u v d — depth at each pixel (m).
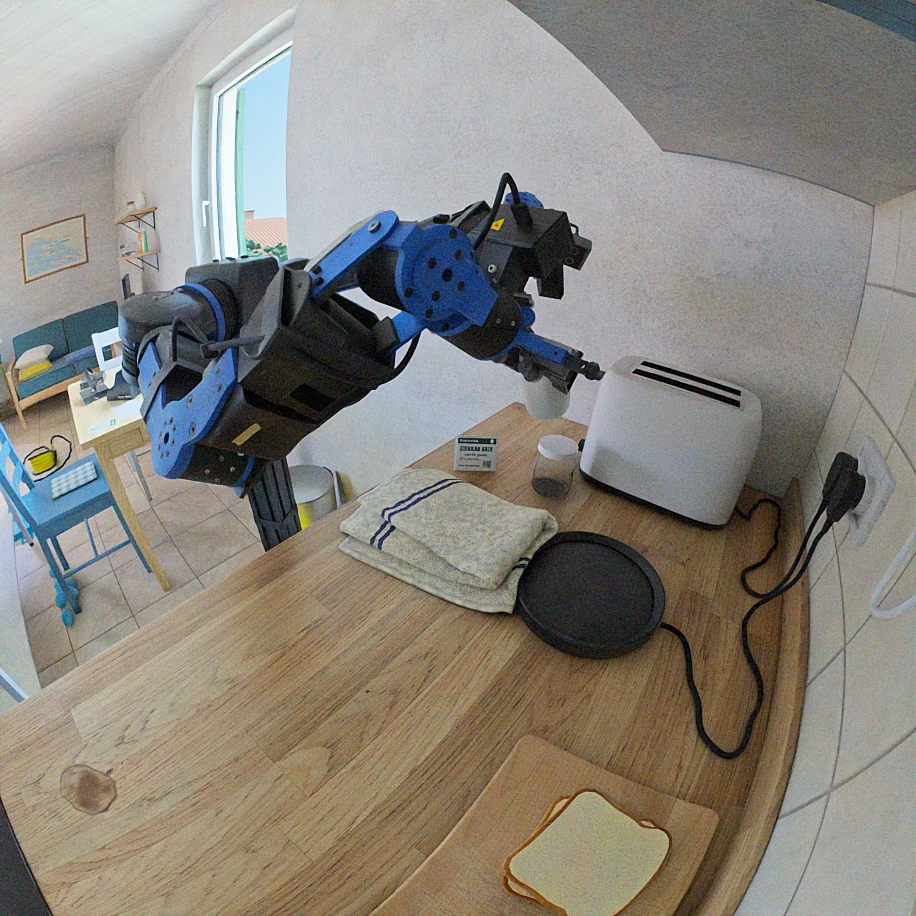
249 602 0.412
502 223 0.283
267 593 0.427
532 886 0.160
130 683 0.288
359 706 0.323
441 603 0.438
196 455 0.262
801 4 0.061
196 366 0.326
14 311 2.334
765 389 0.587
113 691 0.273
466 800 0.252
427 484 0.581
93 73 0.991
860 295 0.421
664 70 0.236
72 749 0.193
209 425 0.240
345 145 0.924
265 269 0.505
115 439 1.076
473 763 0.282
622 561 0.479
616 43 0.209
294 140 1.028
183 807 0.198
